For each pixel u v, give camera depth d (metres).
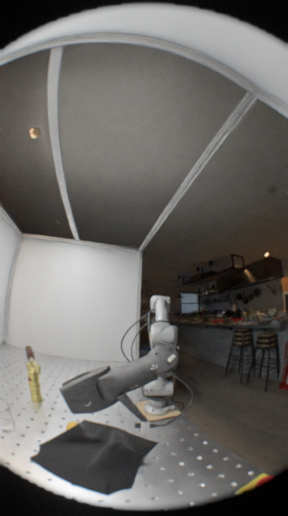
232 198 1.523
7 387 0.287
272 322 1.540
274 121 0.568
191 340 3.776
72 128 0.801
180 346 4.236
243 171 1.137
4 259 0.843
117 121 0.801
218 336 2.862
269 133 0.686
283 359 1.331
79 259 1.190
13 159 0.908
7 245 0.869
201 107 0.660
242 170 1.129
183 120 0.782
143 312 5.646
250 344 1.933
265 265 3.278
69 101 0.580
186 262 3.799
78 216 1.969
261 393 1.112
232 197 1.508
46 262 1.093
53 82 0.176
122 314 1.153
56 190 1.445
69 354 0.921
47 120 0.674
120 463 0.115
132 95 0.611
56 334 0.944
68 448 0.131
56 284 1.068
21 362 0.574
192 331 3.829
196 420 0.948
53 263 1.110
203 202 1.653
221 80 0.426
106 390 0.224
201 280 4.380
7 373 0.388
